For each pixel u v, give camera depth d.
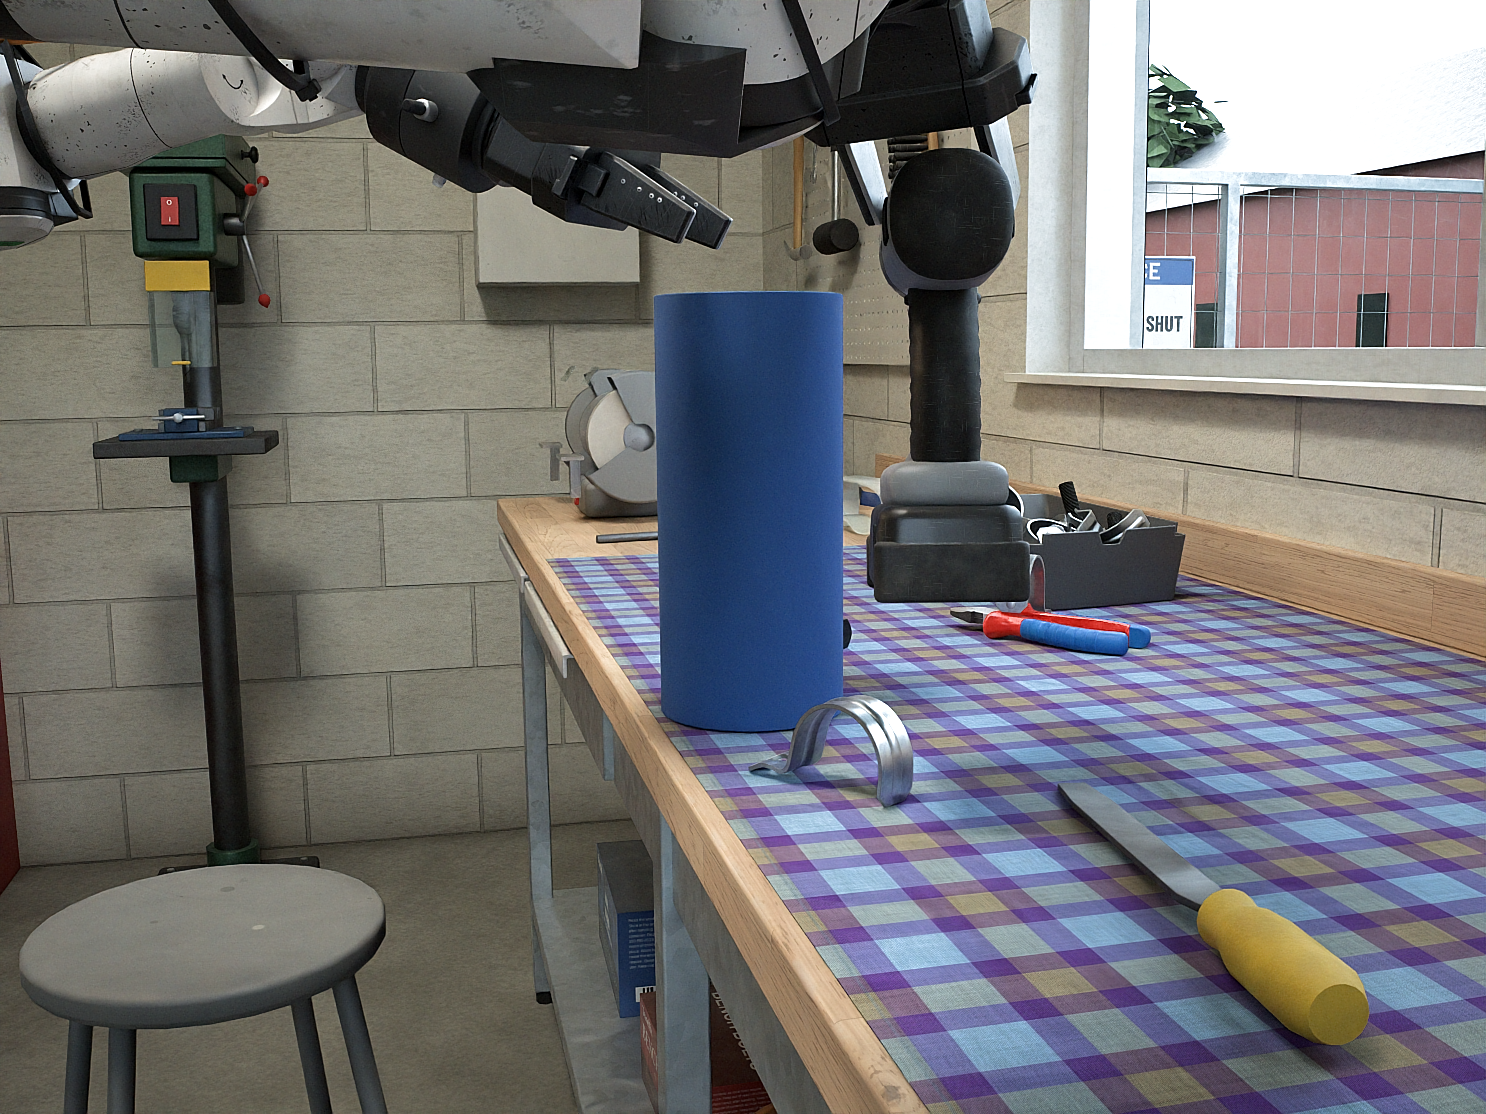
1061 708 0.966
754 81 0.404
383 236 3.170
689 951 1.095
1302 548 1.336
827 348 0.901
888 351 2.480
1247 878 0.651
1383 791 0.774
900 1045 0.498
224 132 0.875
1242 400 1.458
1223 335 3.661
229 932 1.296
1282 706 0.963
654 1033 1.735
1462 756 0.838
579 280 3.138
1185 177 3.573
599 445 2.015
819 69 0.407
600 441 2.015
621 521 2.072
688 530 0.907
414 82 0.787
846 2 0.407
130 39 0.370
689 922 1.020
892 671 1.083
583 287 3.290
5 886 3.049
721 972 0.915
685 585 0.914
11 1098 2.171
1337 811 0.742
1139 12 1.936
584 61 0.369
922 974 0.555
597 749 1.427
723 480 0.890
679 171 3.304
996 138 0.707
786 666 0.909
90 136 0.863
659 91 0.381
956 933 0.594
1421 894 0.627
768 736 0.904
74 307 3.040
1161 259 3.601
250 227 3.102
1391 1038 0.495
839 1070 0.512
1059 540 1.307
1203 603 1.356
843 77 0.429
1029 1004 0.528
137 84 0.845
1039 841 0.705
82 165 0.882
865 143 0.749
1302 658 1.111
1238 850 0.687
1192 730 0.906
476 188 0.833
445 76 0.783
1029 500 1.571
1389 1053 0.485
